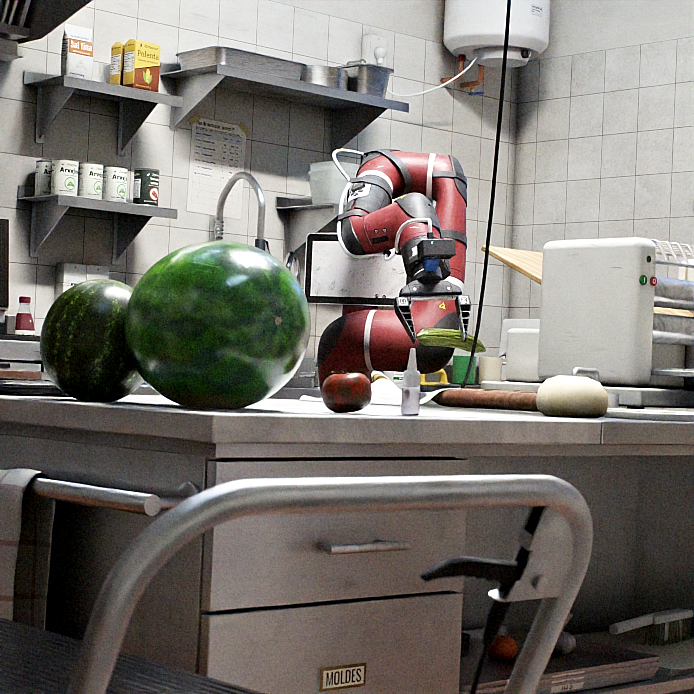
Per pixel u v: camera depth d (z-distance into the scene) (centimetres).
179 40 473.8
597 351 296.4
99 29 454.4
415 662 208.5
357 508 95.6
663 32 530.9
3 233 417.9
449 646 212.9
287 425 190.1
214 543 185.4
